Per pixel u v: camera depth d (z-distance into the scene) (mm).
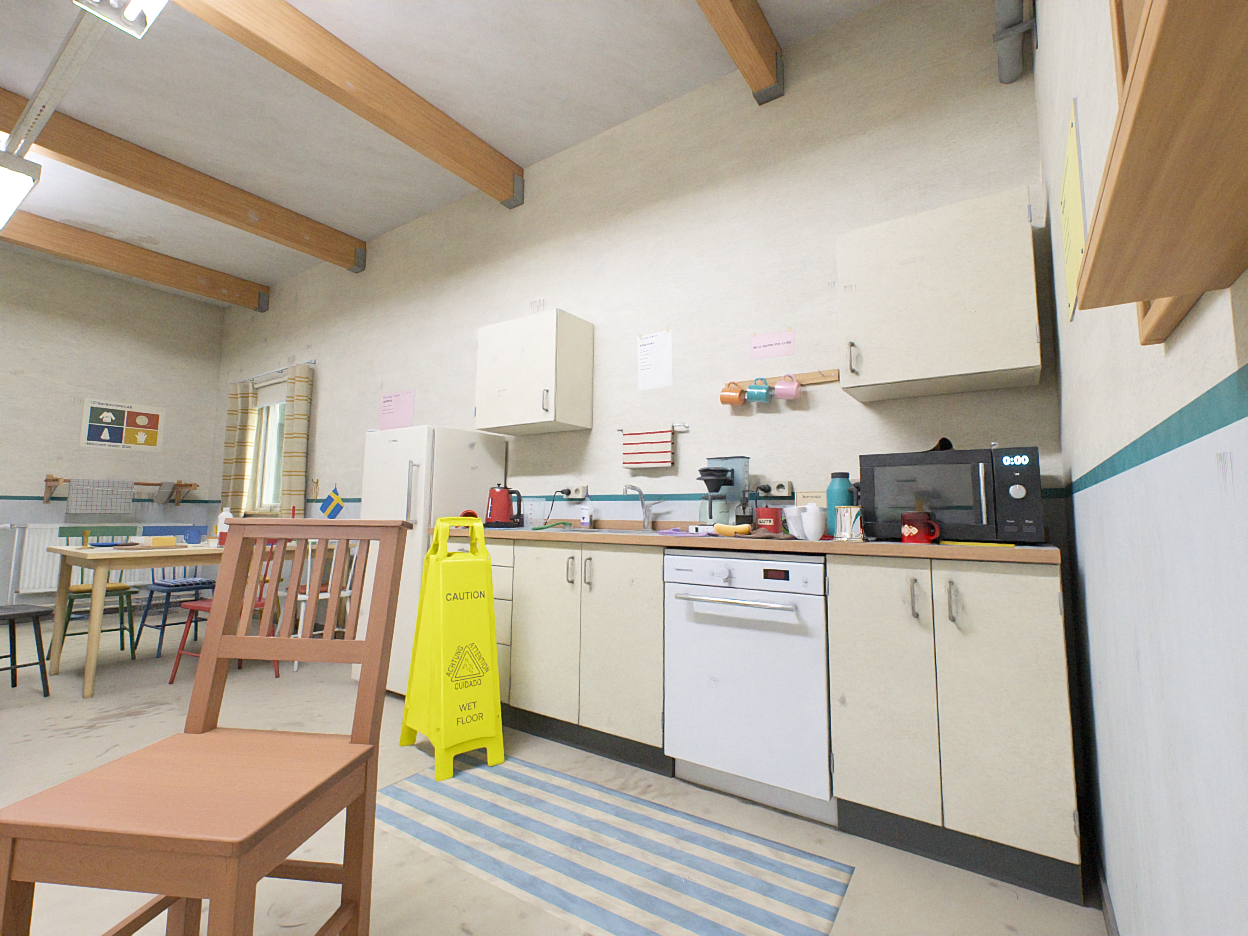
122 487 5176
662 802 1949
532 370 3017
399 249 4425
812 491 2344
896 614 1696
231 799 1007
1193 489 519
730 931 1347
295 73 2592
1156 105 228
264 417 5665
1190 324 500
